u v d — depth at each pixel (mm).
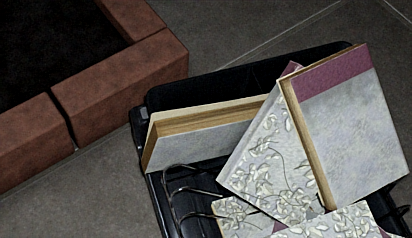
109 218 794
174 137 605
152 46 842
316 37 1005
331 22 1027
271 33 1006
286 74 621
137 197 814
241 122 632
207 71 951
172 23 1011
